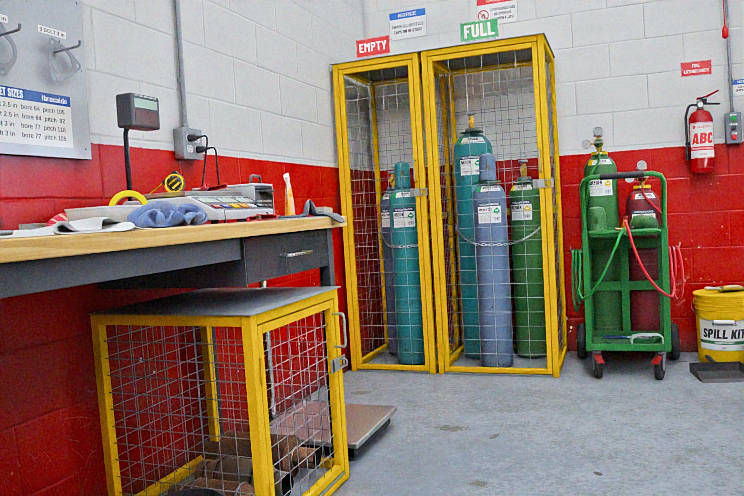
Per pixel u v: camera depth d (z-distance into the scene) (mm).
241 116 2757
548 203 3235
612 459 2194
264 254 1787
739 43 3403
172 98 2325
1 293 1021
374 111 4130
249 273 1711
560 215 3764
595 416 2649
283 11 3144
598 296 3526
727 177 3475
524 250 3636
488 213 3429
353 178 3908
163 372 2224
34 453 1708
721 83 3451
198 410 2399
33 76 1730
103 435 1864
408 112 4104
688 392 2874
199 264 1524
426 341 3522
